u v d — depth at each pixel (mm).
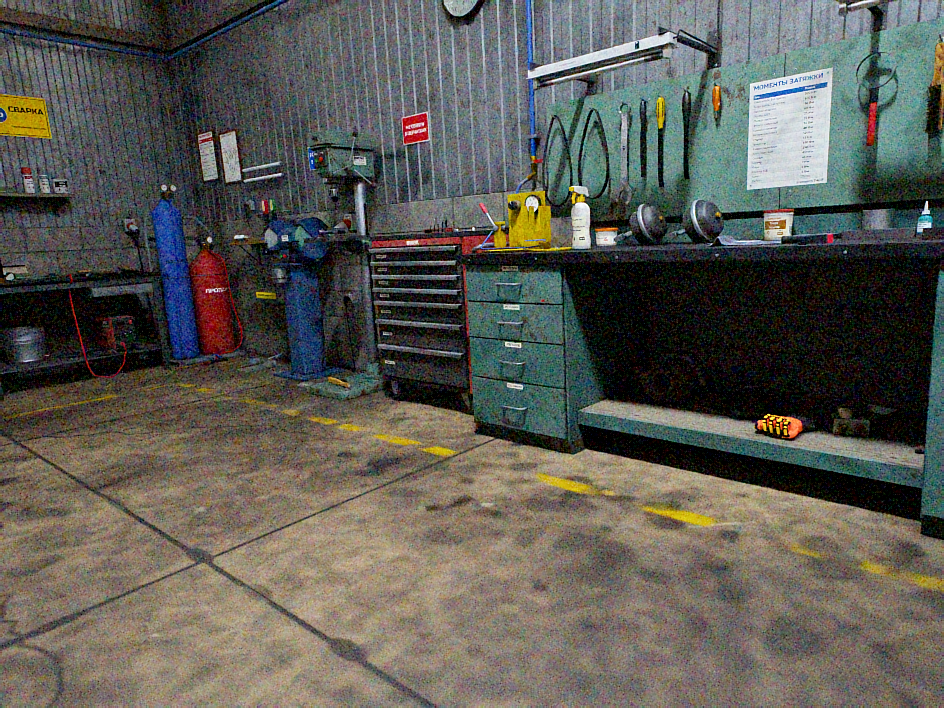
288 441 3216
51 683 1510
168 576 1960
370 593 1799
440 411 3607
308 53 4609
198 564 2022
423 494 2463
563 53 3246
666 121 2909
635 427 2617
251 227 5538
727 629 1560
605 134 3120
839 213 2532
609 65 2601
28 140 5156
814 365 2707
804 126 2546
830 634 1526
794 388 2777
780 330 2774
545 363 2769
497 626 1617
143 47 5702
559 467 2664
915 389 2489
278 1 4548
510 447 2942
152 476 2831
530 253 2699
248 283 5734
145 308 5896
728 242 2399
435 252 3385
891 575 1759
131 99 5677
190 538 2206
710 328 2978
